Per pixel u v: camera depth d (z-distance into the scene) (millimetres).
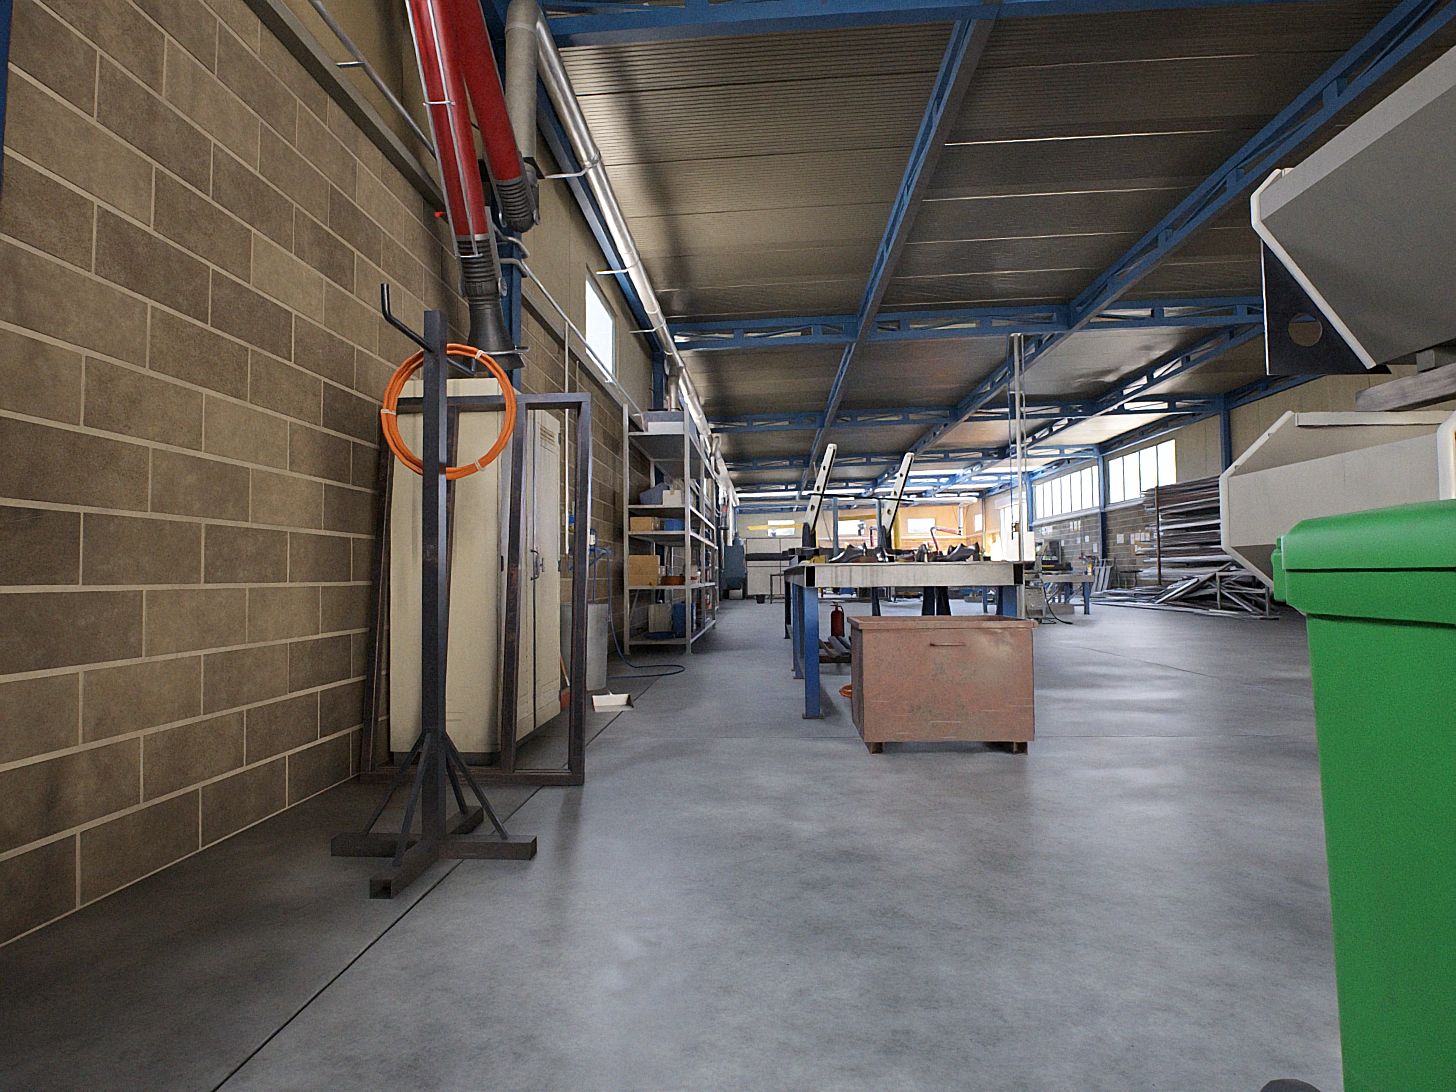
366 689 2925
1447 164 2371
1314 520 824
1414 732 701
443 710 2157
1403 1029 727
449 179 3237
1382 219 2670
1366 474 2383
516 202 3942
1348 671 781
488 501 3185
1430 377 2864
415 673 3176
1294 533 838
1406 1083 725
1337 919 814
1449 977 672
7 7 1583
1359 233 2780
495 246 3433
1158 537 18268
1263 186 3130
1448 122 2291
